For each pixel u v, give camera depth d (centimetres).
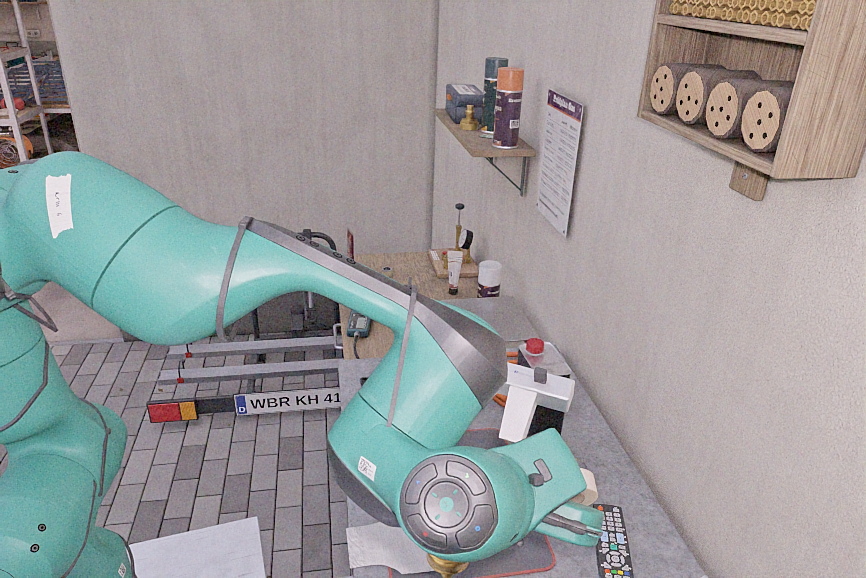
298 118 293.9
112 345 326.3
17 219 46.7
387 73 291.9
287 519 225.7
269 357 320.4
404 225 328.2
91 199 46.7
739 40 81.5
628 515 104.1
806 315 74.3
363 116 298.9
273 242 50.1
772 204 79.1
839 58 59.4
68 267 46.7
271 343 305.4
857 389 67.4
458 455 45.0
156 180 294.8
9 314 58.9
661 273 106.7
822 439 72.7
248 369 285.1
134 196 48.4
